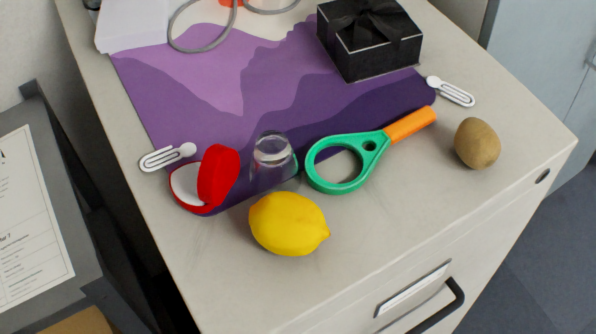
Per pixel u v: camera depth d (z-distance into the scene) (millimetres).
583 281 1471
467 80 578
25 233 667
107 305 650
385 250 462
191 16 658
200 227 483
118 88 593
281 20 644
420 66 593
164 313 1363
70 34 659
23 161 740
